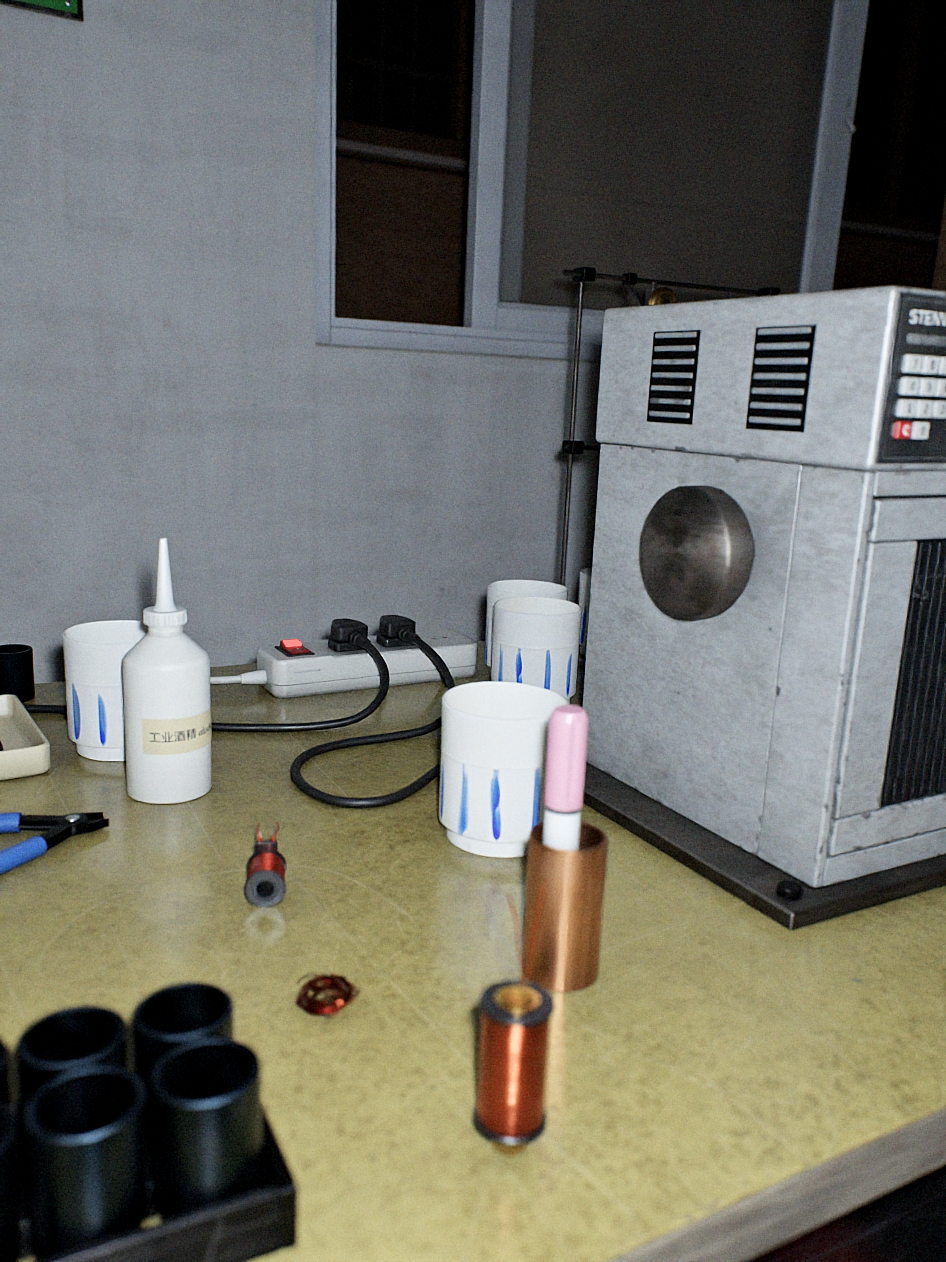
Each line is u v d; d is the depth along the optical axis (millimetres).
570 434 1148
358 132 3359
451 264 3455
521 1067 375
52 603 1458
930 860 633
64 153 1345
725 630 634
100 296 1402
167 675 674
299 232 1512
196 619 1563
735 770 636
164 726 681
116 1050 353
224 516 1550
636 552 703
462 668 1018
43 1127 331
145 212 1406
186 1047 353
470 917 563
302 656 941
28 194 1336
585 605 1114
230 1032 373
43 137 1330
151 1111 366
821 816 579
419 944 533
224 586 1573
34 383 1386
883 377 521
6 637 1438
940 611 587
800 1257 494
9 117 1308
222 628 1587
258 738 829
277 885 563
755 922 571
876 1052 463
